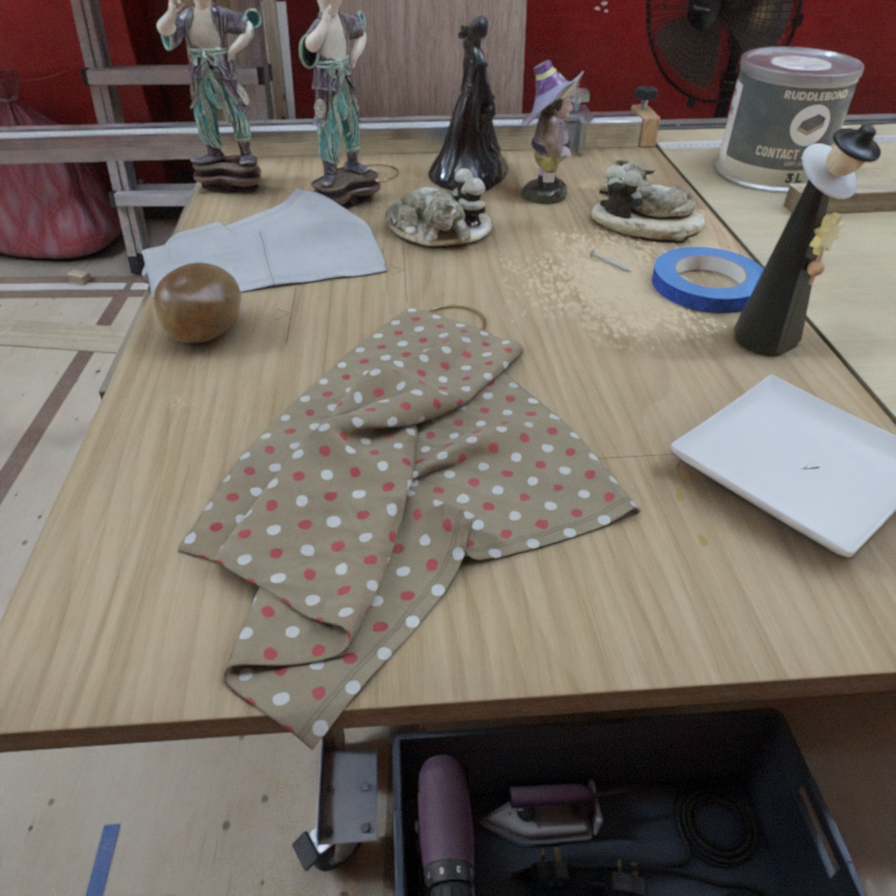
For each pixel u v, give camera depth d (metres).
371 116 2.481
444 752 1.002
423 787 0.867
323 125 0.924
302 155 1.160
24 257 2.470
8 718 0.438
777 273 0.687
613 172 0.926
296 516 0.536
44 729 0.433
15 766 1.145
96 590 0.510
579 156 1.158
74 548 0.540
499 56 2.387
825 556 0.532
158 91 2.548
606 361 0.723
